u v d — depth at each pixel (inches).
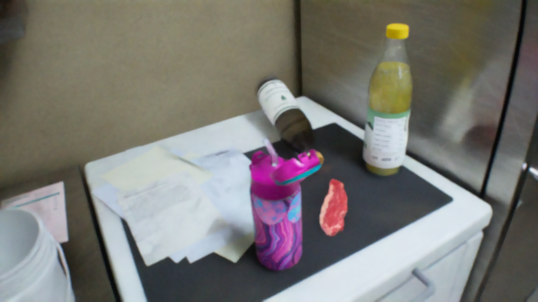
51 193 32.01
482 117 26.00
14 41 29.80
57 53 32.22
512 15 21.63
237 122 39.47
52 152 35.56
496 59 23.69
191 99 40.71
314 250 23.92
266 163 20.07
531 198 28.50
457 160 29.05
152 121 39.52
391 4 29.96
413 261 23.27
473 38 24.70
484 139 26.38
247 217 26.75
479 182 27.83
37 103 33.03
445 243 24.44
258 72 43.59
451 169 29.84
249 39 41.23
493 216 27.61
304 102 42.67
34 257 18.19
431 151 31.09
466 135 27.64
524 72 22.26
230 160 33.10
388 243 24.26
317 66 41.44
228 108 43.56
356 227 25.42
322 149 33.84
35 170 35.35
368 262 23.07
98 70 34.69
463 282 30.37
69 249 26.32
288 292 21.58
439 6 26.22
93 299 22.62
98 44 33.74
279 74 45.21
